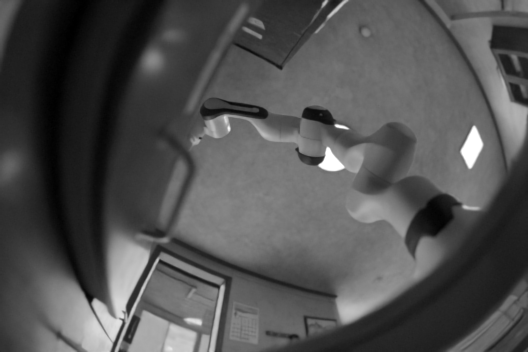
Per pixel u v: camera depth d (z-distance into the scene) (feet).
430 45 4.136
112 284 0.471
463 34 3.071
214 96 5.248
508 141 4.416
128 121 0.273
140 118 0.310
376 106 5.238
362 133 5.611
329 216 6.888
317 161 2.258
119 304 0.620
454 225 0.539
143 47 0.204
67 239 0.435
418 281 0.253
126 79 0.220
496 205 0.177
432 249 0.593
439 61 4.324
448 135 5.436
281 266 8.033
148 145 0.410
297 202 6.640
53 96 0.197
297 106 5.349
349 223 7.038
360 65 4.759
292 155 5.955
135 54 0.206
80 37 0.202
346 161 1.700
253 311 6.503
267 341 5.529
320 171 6.160
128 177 0.373
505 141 4.709
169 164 0.682
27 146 0.168
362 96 5.142
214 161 6.063
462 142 5.497
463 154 5.525
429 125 5.350
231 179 6.311
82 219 0.384
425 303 0.231
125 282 0.647
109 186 0.301
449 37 3.802
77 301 0.462
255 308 6.664
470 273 0.171
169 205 6.795
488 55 2.622
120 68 0.212
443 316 0.166
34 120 0.168
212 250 7.684
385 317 0.256
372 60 4.660
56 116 0.266
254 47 3.254
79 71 0.233
